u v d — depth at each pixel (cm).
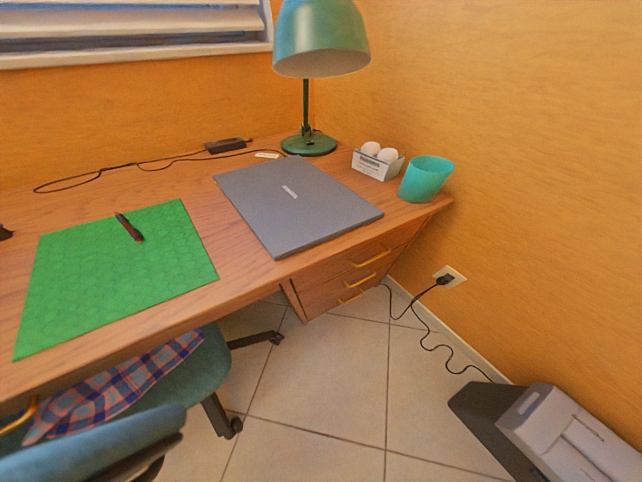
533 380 64.4
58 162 55.4
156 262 35.7
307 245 36.9
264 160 60.9
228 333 91.5
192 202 47.5
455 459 65.4
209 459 65.6
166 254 36.8
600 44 25.5
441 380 79.4
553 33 27.7
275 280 33.7
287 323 94.3
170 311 30.0
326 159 61.2
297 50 27.5
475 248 55.3
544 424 45.9
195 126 64.0
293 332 91.6
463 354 85.4
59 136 51.7
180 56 49.6
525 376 66.2
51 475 14.2
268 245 36.0
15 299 31.4
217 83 58.5
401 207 45.9
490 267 54.8
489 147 40.5
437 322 88.6
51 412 39.0
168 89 54.6
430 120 46.6
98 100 50.1
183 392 43.6
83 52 43.5
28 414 26.6
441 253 66.3
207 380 45.0
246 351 86.5
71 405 39.8
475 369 81.8
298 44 27.2
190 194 49.6
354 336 90.4
